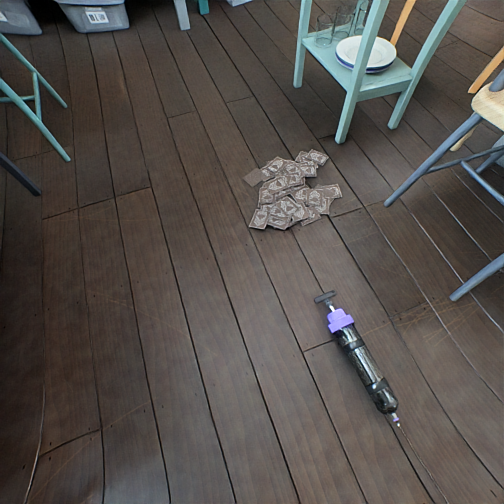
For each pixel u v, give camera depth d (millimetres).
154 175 1222
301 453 744
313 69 1558
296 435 765
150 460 748
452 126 1312
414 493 706
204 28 1823
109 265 1026
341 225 1072
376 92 1105
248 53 1656
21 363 875
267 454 747
